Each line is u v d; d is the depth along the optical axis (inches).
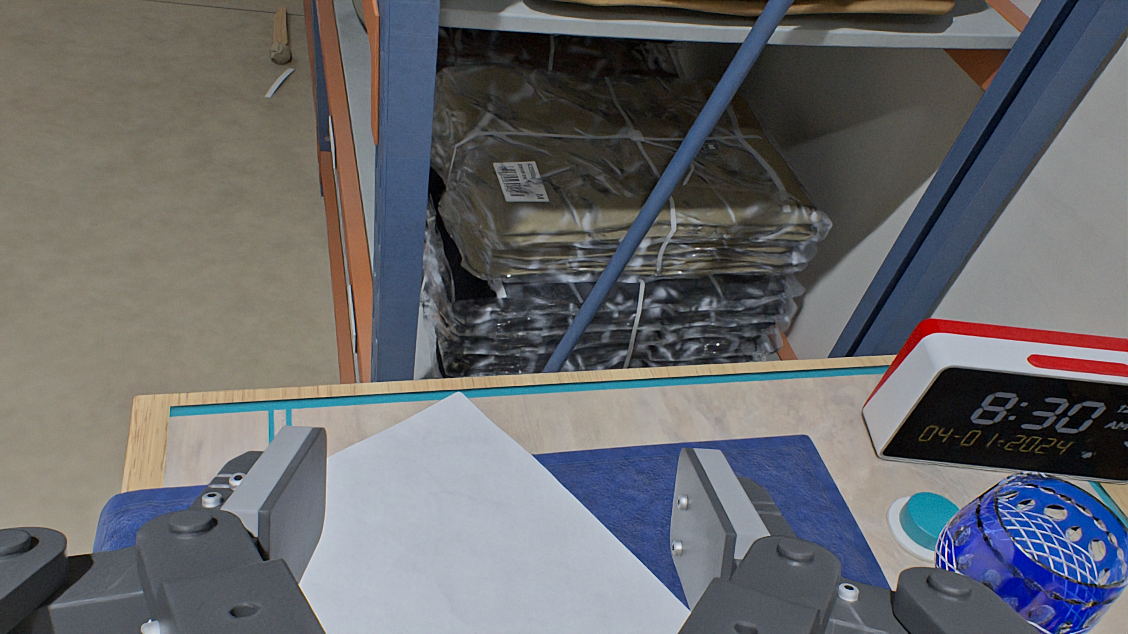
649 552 20.59
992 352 21.91
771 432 24.13
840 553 21.56
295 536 5.66
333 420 21.85
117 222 70.72
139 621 4.47
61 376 59.87
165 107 82.00
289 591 3.79
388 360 28.26
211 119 82.07
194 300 66.46
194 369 62.04
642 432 23.31
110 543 18.66
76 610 4.34
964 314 32.22
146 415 21.09
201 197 74.50
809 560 4.80
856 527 22.19
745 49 23.89
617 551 20.36
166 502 19.38
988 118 28.25
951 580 4.68
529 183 31.81
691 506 6.09
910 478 23.86
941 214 30.25
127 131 78.64
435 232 34.71
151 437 20.70
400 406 22.51
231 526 4.70
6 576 4.16
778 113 43.65
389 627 18.26
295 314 67.24
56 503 53.65
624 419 23.52
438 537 19.86
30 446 55.97
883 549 22.08
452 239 34.24
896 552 22.09
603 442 22.84
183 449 20.59
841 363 26.61
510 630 18.66
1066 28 25.61
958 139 29.45
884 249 36.26
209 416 21.33
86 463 55.74
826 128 39.84
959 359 21.52
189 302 66.24
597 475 21.86
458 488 20.85
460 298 32.13
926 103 33.76
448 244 34.02
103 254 68.10
